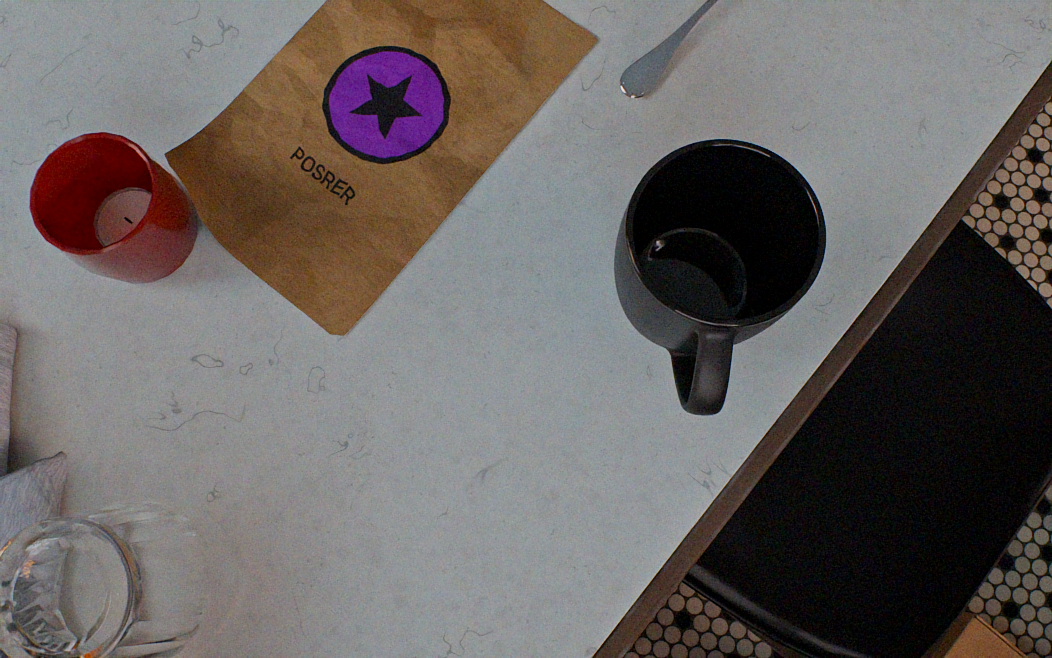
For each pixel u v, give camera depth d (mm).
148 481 453
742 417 458
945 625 715
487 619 438
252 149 491
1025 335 765
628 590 440
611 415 459
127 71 503
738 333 384
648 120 494
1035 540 1165
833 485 737
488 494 451
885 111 494
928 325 765
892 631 714
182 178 458
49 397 463
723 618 1148
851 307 470
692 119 494
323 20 506
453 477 453
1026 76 498
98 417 461
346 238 479
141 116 497
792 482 737
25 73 503
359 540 446
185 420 460
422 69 500
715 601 728
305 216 482
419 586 441
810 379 463
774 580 722
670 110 495
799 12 507
